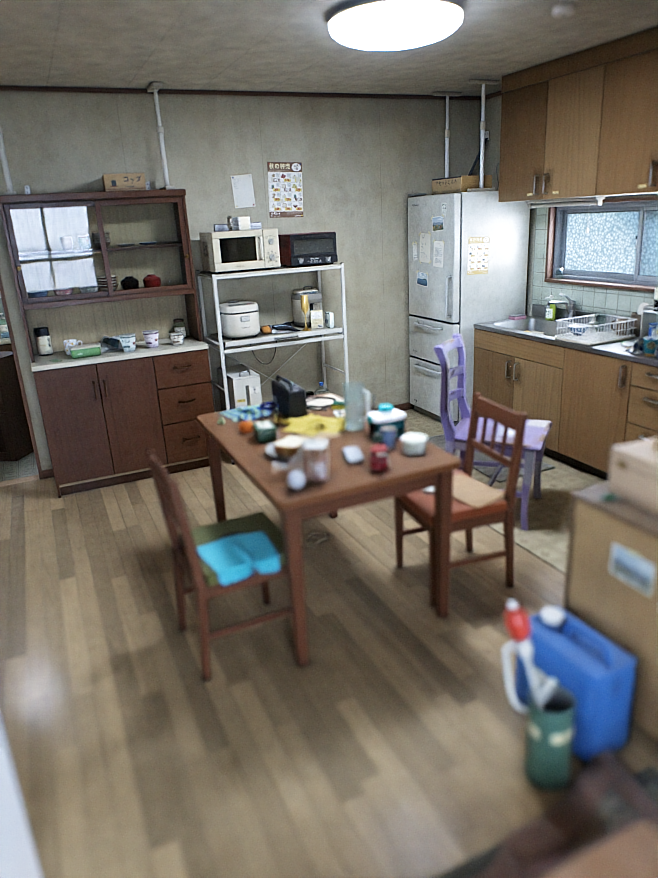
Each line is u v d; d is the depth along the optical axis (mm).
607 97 3546
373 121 4695
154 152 4154
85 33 2812
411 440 2508
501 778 1911
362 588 2918
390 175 4864
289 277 4756
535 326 4763
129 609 2857
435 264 4748
